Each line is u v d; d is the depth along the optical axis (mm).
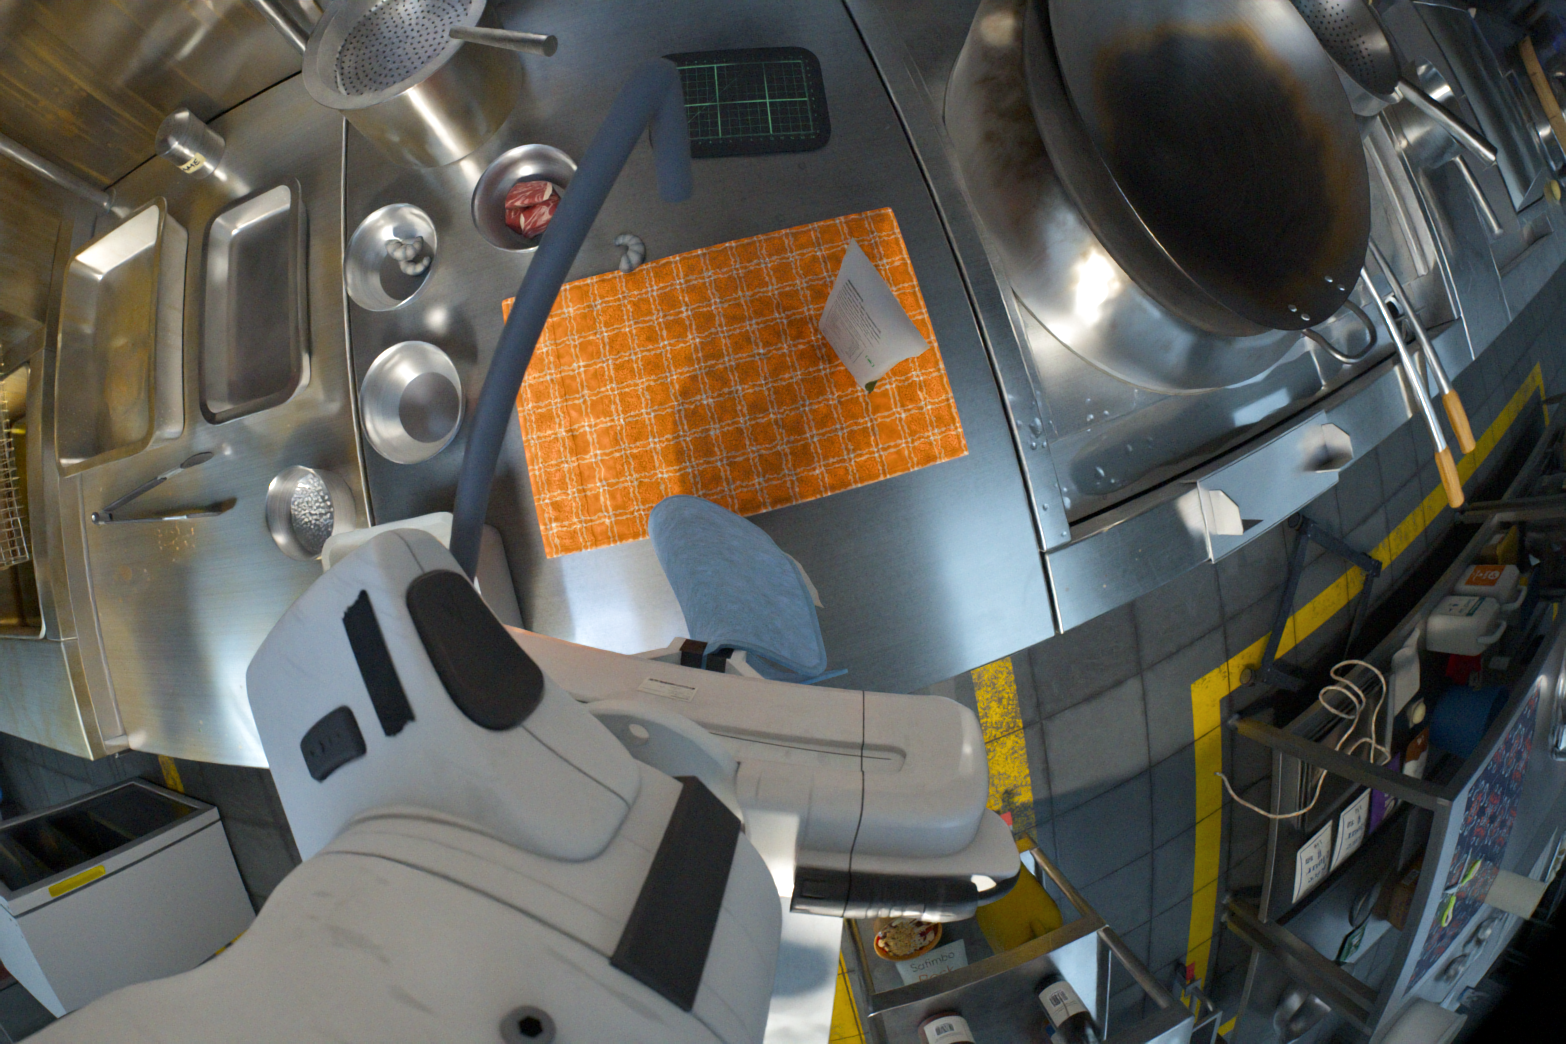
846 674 466
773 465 503
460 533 111
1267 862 775
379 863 58
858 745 149
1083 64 501
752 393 517
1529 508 689
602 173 94
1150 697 1106
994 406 506
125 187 635
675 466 507
